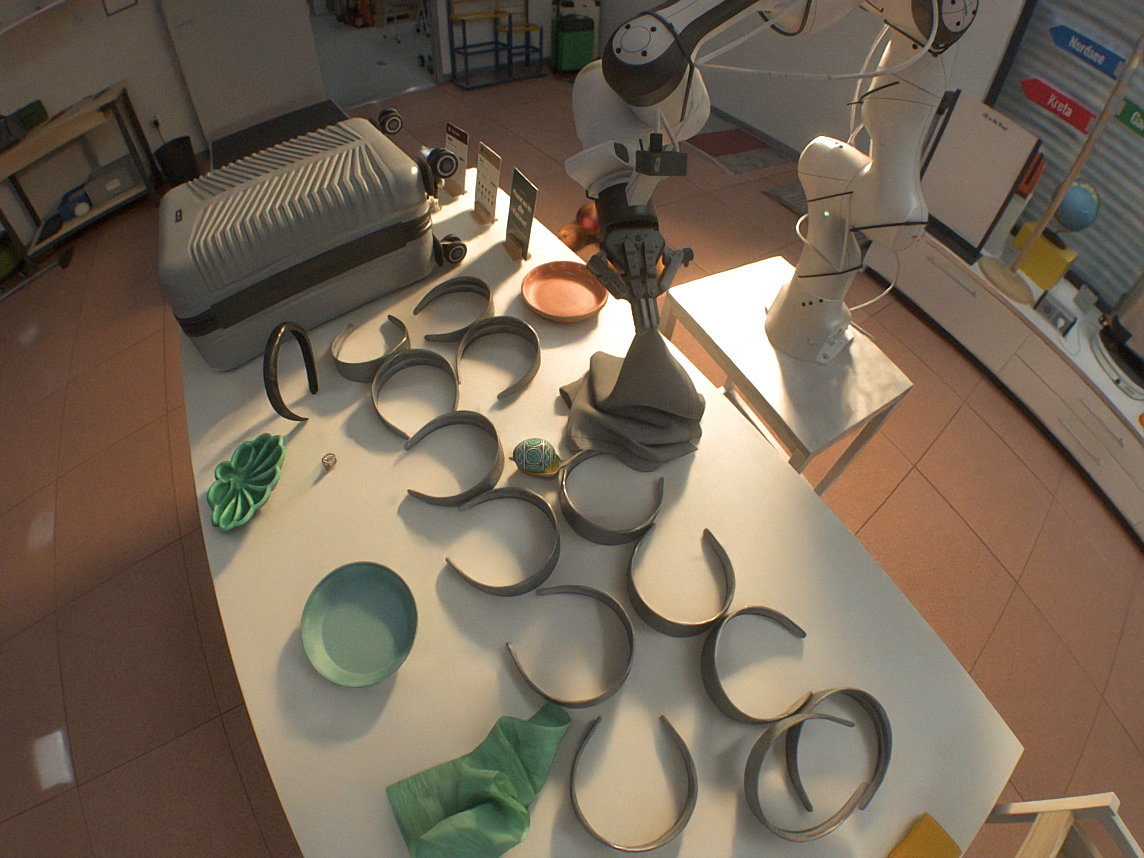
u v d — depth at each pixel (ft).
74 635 3.579
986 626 4.041
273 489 1.992
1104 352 4.663
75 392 5.456
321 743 1.485
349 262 2.459
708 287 3.381
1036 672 3.679
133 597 3.927
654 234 1.880
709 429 2.358
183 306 2.012
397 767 1.466
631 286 1.858
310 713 1.542
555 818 1.399
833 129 8.887
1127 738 3.022
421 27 17.935
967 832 1.248
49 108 6.447
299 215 2.138
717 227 7.973
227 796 3.044
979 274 5.652
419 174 2.432
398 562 1.915
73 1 5.381
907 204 1.959
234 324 2.250
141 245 7.683
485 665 1.700
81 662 3.440
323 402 2.373
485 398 2.419
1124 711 3.213
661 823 1.390
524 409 2.387
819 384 2.888
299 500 2.049
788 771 1.476
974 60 5.673
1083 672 3.586
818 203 2.376
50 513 4.329
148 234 7.916
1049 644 3.840
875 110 1.860
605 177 1.780
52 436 4.984
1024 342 5.353
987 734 1.469
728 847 1.332
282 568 1.860
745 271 3.531
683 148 9.944
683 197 8.533
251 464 2.098
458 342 2.638
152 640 3.714
